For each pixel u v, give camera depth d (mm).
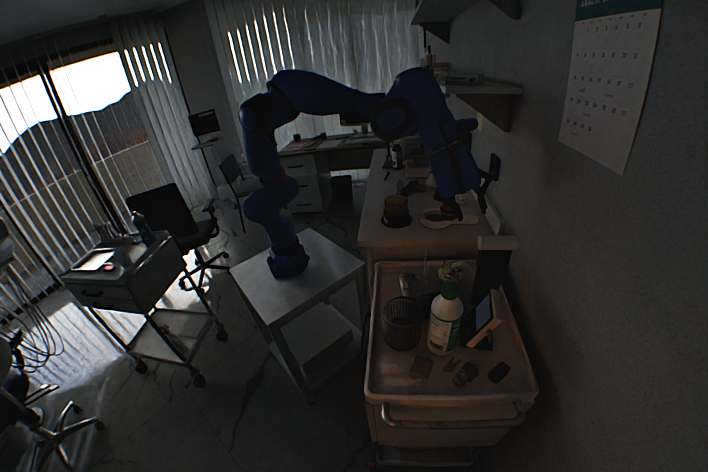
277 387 1456
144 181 4621
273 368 1562
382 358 647
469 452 923
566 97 426
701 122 173
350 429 1227
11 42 1423
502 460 724
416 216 1032
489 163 907
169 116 3048
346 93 654
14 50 1532
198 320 1633
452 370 588
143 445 1183
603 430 329
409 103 529
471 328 625
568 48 386
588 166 397
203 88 3125
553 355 522
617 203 333
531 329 639
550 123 504
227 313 1983
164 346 1493
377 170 1490
